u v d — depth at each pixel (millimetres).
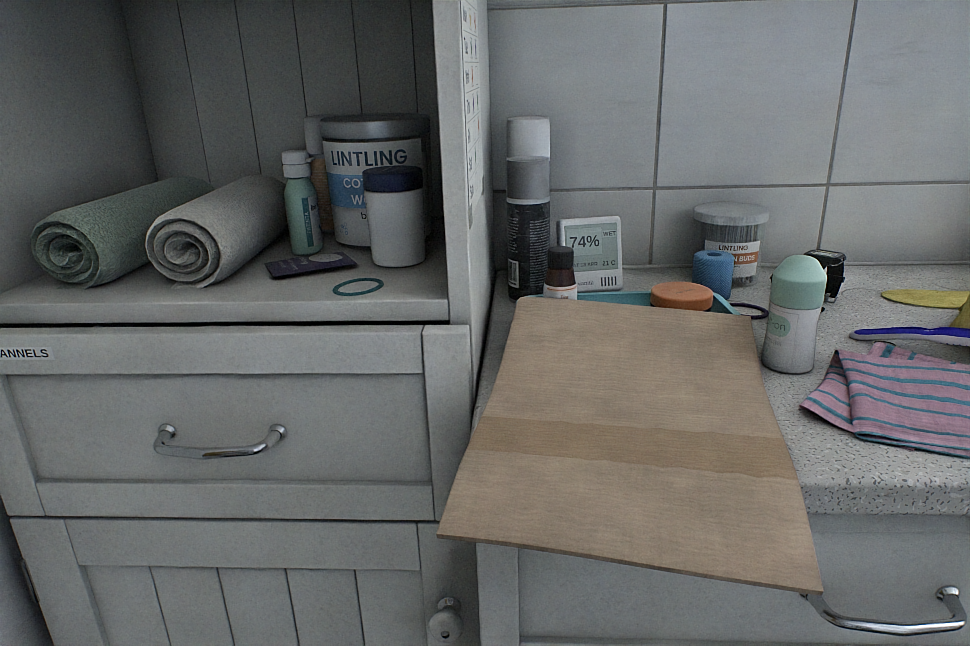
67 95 662
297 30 748
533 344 577
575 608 504
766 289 754
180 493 583
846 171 791
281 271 591
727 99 769
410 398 543
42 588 632
